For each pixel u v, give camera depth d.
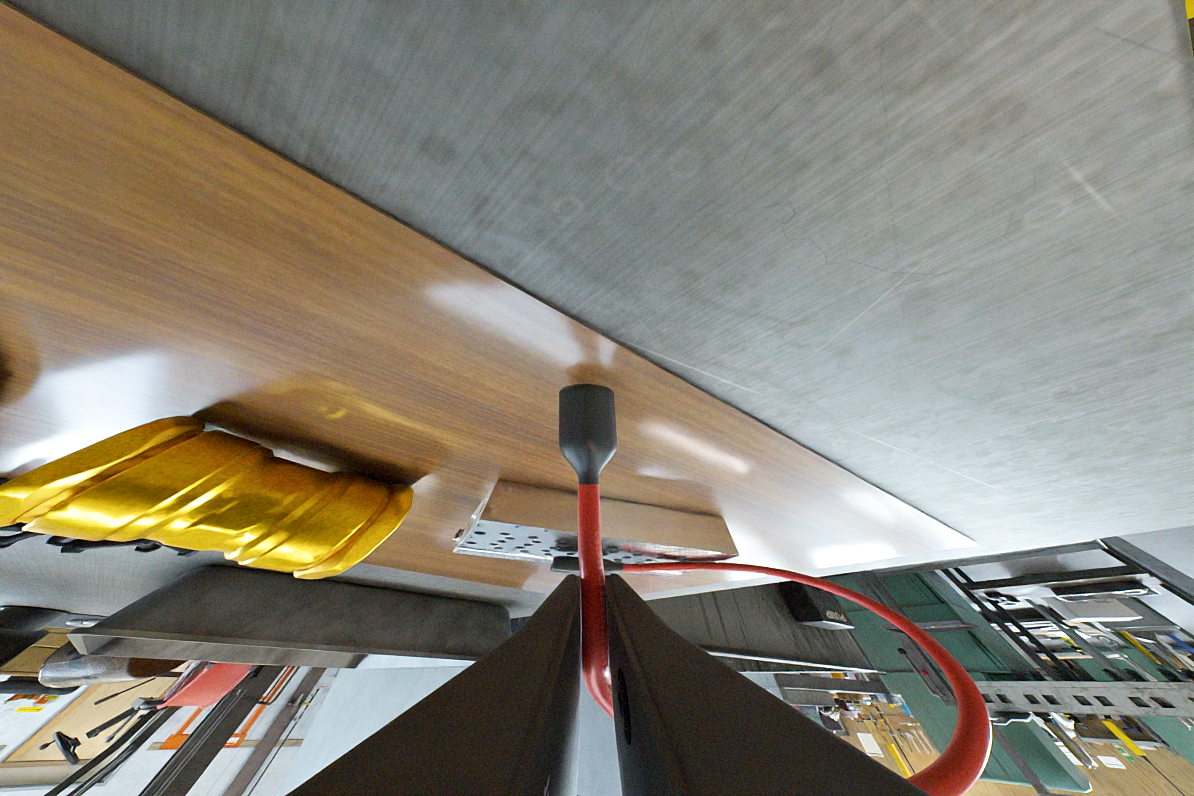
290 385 0.094
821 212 0.059
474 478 0.133
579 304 0.075
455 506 0.154
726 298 0.073
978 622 2.109
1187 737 4.511
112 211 0.060
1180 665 2.653
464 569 0.235
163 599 0.216
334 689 0.730
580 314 0.077
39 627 0.435
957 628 1.694
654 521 0.138
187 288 0.072
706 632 0.436
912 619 2.118
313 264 0.067
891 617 0.100
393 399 0.098
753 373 0.089
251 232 0.062
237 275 0.069
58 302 0.075
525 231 0.063
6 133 0.052
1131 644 2.613
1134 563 1.798
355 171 0.056
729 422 0.101
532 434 0.109
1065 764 1.500
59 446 0.123
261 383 0.094
